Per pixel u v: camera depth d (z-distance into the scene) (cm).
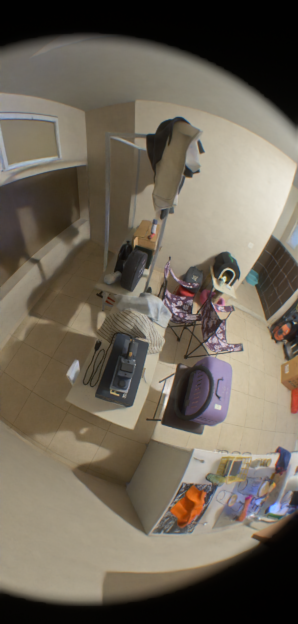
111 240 288.5
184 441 121.9
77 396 87.8
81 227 277.8
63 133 115.9
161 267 261.7
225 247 166.9
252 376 145.8
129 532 31.3
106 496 75.0
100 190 223.1
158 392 158.7
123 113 85.7
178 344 189.7
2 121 53.7
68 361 186.6
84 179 220.1
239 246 150.1
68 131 118.8
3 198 129.8
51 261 237.4
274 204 67.8
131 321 93.6
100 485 93.9
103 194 225.1
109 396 72.2
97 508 55.2
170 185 44.5
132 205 197.7
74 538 23.9
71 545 18.9
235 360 165.3
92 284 256.5
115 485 100.3
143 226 168.4
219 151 70.5
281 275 151.5
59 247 241.5
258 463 31.5
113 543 22.2
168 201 50.4
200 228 171.0
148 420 142.3
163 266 257.9
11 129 67.3
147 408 150.0
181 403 102.3
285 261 135.2
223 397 73.7
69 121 105.9
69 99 64.1
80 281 261.8
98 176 203.0
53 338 204.8
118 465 117.1
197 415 72.1
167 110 56.9
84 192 243.1
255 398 126.4
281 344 160.3
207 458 51.8
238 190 94.7
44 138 103.2
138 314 92.8
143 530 32.5
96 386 90.7
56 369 181.4
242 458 42.6
